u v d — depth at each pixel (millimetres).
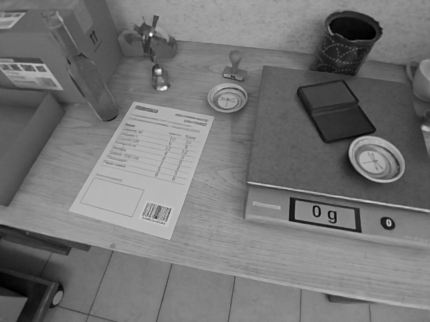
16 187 472
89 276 1195
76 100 584
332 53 535
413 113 486
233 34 680
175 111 573
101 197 464
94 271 1207
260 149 448
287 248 409
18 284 1026
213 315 1100
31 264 1227
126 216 444
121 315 1106
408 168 421
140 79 636
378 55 646
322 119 478
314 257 400
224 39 699
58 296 1102
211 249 411
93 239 424
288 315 1091
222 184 474
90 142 533
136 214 445
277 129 471
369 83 534
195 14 650
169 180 480
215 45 705
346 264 393
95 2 537
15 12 474
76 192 471
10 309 913
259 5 599
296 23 619
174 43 680
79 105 593
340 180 412
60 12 464
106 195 466
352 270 388
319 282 381
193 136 534
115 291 1159
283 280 384
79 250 1262
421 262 390
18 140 464
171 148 519
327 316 1084
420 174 414
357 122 472
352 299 903
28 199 466
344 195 398
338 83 515
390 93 517
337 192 401
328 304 1109
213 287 1160
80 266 1220
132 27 720
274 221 398
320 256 401
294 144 452
